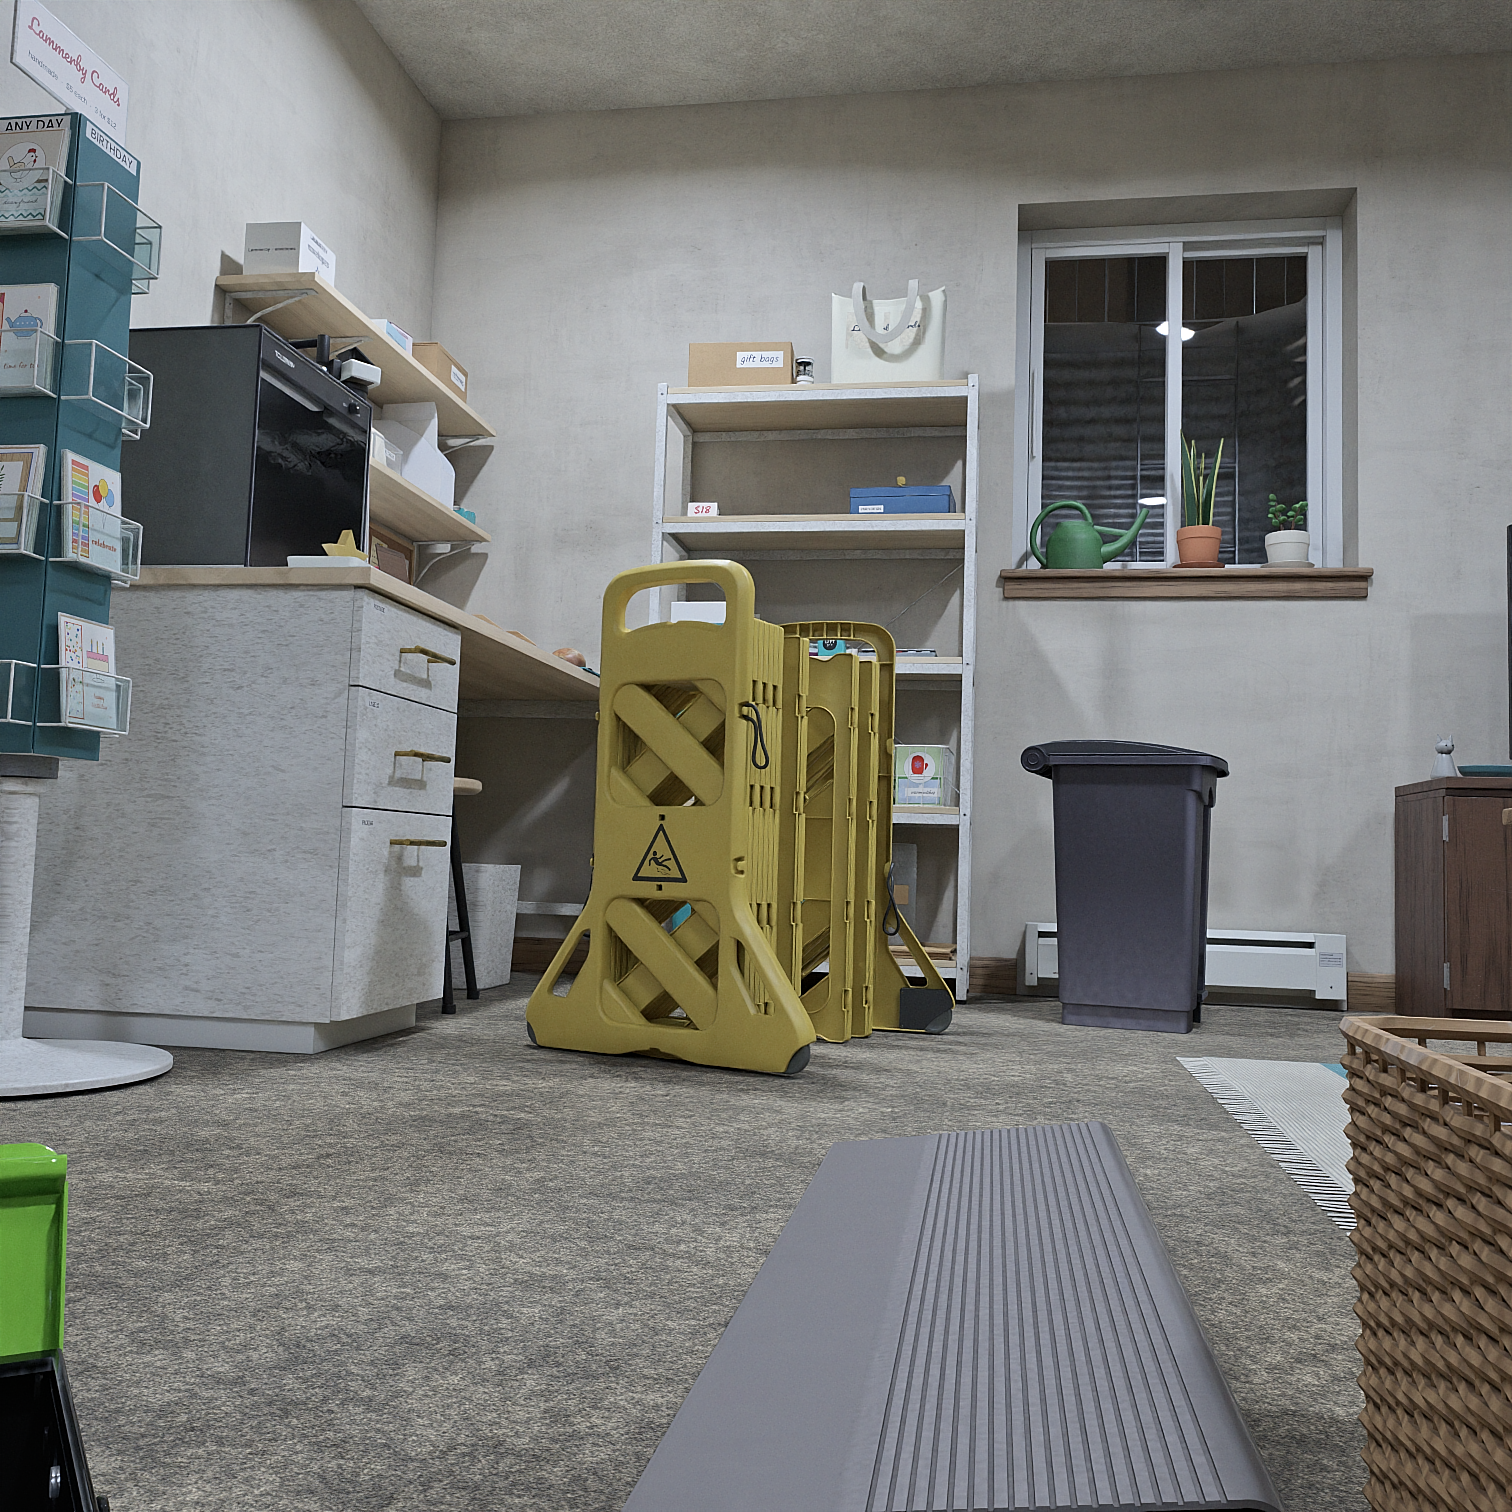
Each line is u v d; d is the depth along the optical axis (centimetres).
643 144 385.0
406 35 355.5
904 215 370.4
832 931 244.3
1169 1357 78.3
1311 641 343.1
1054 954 339.9
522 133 391.6
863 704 255.8
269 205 304.0
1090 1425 69.7
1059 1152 135.8
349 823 211.5
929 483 363.0
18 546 177.4
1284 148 354.7
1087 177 362.8
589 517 378.4
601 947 220.2
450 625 250.1
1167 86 361.2
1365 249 349.1
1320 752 340.5
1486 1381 49.7
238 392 220.4
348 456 258.8
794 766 229.4
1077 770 283.1
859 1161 142.4
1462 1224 50.9
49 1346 34.6
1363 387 346.3
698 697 218.6
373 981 219.8
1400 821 327.4
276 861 212.8
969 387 329.5
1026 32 345.8
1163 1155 154.9
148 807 217.2
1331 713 340.9
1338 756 339.7
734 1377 82.6
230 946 212.9
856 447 367.2
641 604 373.7
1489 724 334.5
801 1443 71.7
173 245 269.2
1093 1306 88.6
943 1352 83.0
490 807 376.1
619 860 219.4
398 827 228.0
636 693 221.8
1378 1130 62.8
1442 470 341.4
